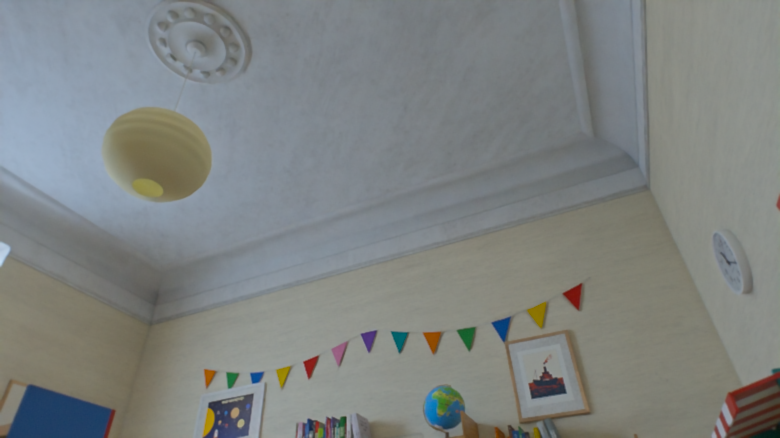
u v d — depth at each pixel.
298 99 3.134
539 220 3.557
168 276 4.751
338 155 3.550
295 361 3.765
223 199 3.894
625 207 3.335
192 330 4.420
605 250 3.226
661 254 3.061
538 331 3.115
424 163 3.651
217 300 4.500
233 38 2.762
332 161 3.597
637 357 2.797
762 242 1.748
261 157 3.536
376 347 3.538
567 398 2.817
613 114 3.280
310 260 4.279
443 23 2.749
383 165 3.651
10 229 3.743
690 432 2.506
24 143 3.343
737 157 1.745
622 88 3.042
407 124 3.338
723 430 1.661
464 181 3.808
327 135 3.390
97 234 4.151
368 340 3.585
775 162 1.480
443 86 3.095
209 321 4.393
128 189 2.147
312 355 3.730
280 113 3.219
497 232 3.649
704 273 2.615
